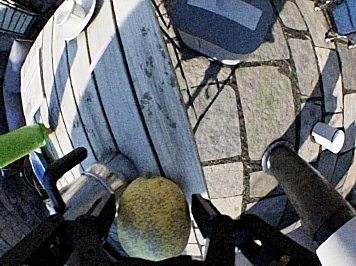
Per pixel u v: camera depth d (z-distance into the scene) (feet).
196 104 2.915
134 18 0.547
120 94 0.692
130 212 0.272
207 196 0.771
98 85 0.705
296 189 1.530
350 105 1.696
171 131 0.694
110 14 0.554
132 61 0.625
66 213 0.333
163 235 0.250
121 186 0.646
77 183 0.486
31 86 0.865
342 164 2.227
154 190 0.310
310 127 2.402
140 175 0.826
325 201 0.868
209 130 3.023
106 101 0.723
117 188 0.623
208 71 2.652
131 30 0.572
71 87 0.759
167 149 0.729
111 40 0.604
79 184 0.485
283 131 2.634
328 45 1.499
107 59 0.646
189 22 1.598
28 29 1.419
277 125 2.636
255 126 2.768
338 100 1.876
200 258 4.916
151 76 0.631
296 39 1.870
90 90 0.726
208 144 3.124
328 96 1.994
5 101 1.504
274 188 3.086
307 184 1.357
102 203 0.254
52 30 0.652
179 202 0.318
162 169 0.826
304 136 2.511
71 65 0.705
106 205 0.250
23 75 0.915
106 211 0.244
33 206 3.585
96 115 0.768
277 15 1.796
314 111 2.262
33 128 0.699
